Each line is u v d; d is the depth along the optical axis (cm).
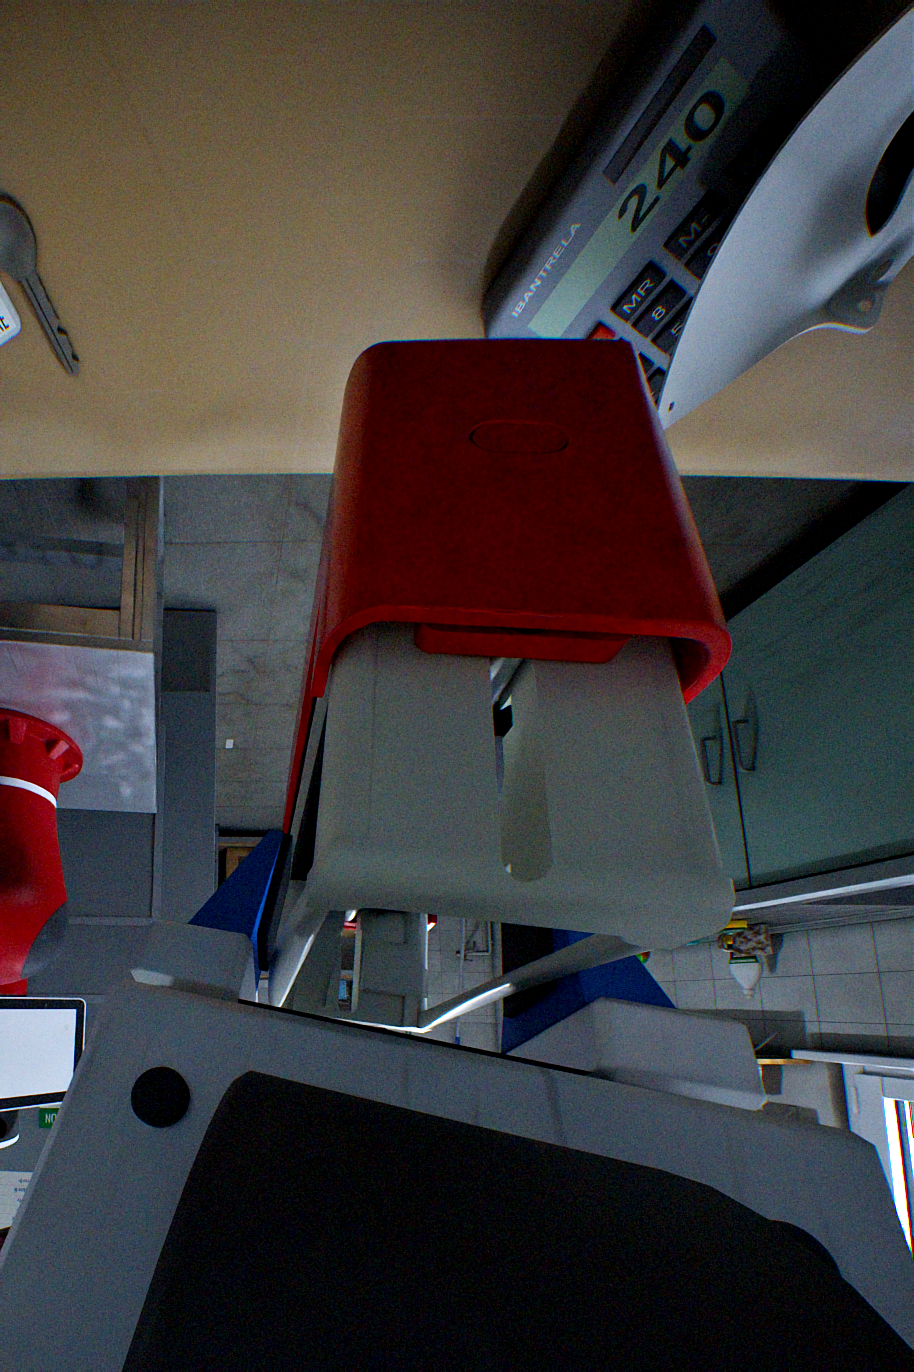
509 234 20.1
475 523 5.0
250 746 194.0
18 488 95.6
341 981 284.3
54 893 63.2
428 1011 10.2
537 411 5.6
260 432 28.0
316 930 5.9
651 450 5.2
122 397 26.4
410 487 5.3
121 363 25.0
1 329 23.4
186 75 16.6
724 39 14.4
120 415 27.3
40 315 23.0
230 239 20.6
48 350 24.5
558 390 5.8
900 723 81.9
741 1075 5.2
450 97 16.8
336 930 11.9
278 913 9.3
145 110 17.3
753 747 106.5
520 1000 7.8
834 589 91.2
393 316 22.9
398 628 5.3
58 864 67.4
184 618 124.6
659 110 15.8
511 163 18.2
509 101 16.8
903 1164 121.7
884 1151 123.3
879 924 123.9
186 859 116.6
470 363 6.1
